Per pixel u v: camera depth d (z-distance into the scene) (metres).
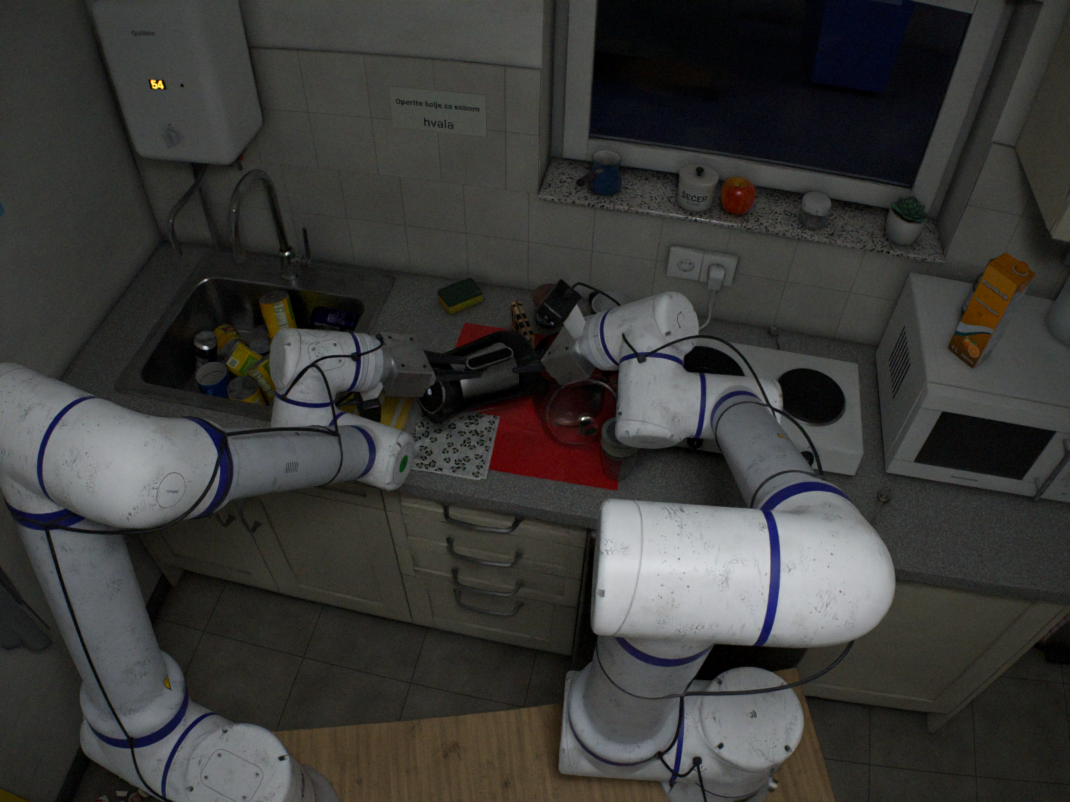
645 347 1.245
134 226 2.017
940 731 2.202
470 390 1.546
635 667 0.788
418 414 1.771
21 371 0.815
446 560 1.946
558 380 1.423
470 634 2.242
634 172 1.853
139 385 1.808
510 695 2.286
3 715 1.725
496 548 1.870
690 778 1.162
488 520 1.775
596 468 1.686
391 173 1.847
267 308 1.986
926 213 1.661
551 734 1.409
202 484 0.828
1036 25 1.288
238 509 1.902
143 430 0.772
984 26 1.404
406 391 1.424
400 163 1.821
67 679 1.981
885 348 1.813
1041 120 1.353
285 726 2.203
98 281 1.911
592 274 1.955
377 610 2.252
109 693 1.016
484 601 2.086
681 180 1.725
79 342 1.878
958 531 1.592
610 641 0.798
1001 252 1.655
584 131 1.786
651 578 0.661
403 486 1.663
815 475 0.860
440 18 1.544
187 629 2.382
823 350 1.919
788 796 1.334
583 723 1.088
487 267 2.005
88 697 1.063
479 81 1.629
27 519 0.819
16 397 0.776
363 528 1.914
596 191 1.784
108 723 1.044
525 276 2.003
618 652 0.792
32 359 1.716
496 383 1.569
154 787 1.097
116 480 0.738
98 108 1.773
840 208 1.789
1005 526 1.599
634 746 1.066
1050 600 1.522
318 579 2.202
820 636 0.667
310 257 2.000
